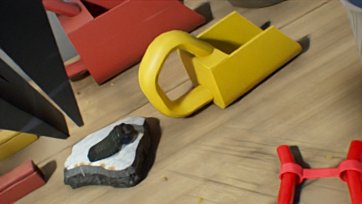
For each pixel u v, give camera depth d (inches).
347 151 13.27
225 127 16.09
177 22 21.23
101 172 15.73
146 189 15.23
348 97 14.91
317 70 16.54
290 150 14.13
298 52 17.35
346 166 12.09
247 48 15.87
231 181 14.09
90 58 20.36
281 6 20.94
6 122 3.78
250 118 15.95
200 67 16.21
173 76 19.91
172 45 15.17
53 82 3.76
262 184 13.54
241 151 14.90
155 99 15.78
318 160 13.43
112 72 21.18
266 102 16.27
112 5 23.55
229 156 14.93
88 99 21.18
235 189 13.78
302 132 14.51
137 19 20.37
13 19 3.25
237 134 15.58
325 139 13.93
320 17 19.05
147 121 18.12
